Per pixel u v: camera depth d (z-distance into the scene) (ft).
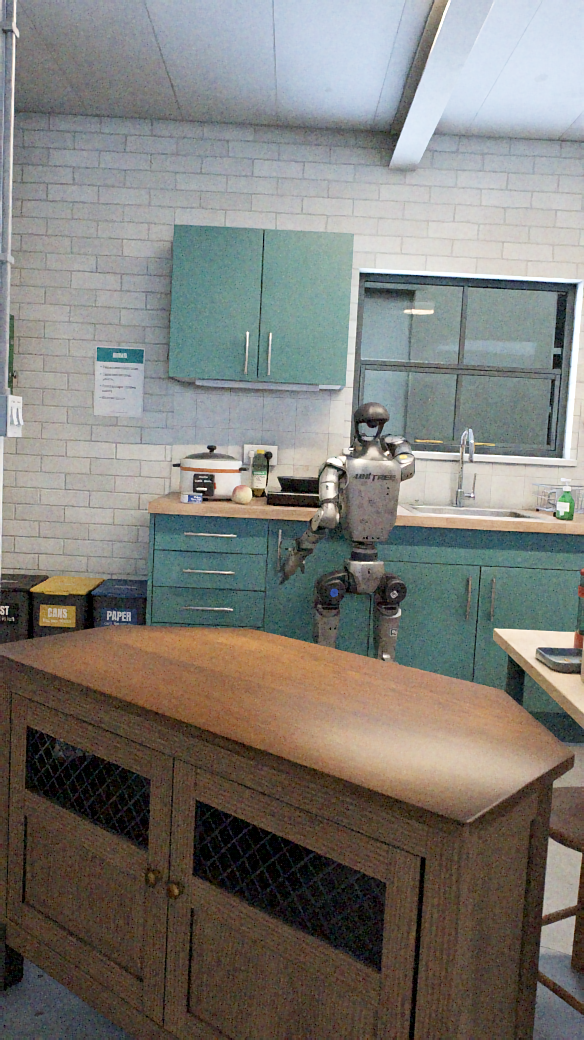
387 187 12.394
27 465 12.733
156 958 4.789
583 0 8.472
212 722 4.440
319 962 4.036
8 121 5.785
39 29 9.679
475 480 12.519
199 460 11.322
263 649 6.011
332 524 9.451
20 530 12.819
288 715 4.613
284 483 11.621
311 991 4.090
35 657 5.506
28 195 12.391
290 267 11.520
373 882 3.855
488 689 5.301
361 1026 3.908
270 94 11.185
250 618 11.007
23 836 5.599
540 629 11.030
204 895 4.522
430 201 12.413
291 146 12.340
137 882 4.907
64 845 5.341
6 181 5.819
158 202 12.404
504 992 4.050
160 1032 4.790
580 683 5.435
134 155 12.346
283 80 10.726
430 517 10.767
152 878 4.682
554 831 5.492
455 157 12.360
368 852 3.832
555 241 12.468
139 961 4.916
